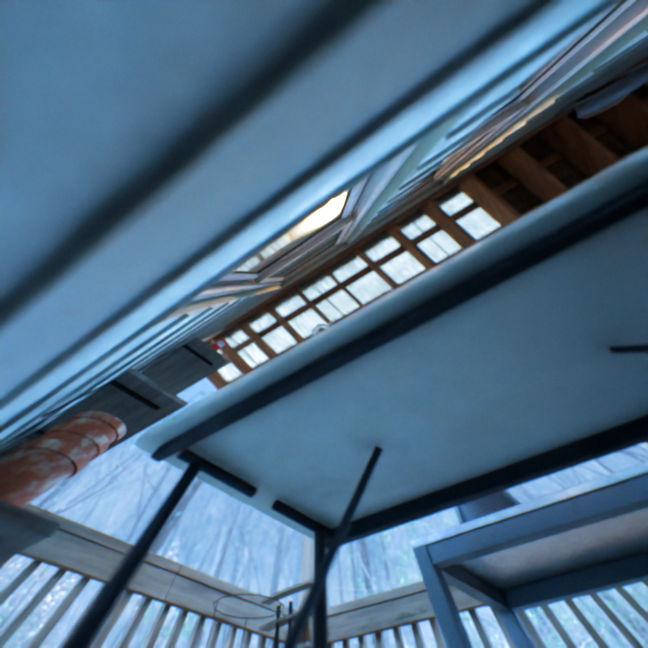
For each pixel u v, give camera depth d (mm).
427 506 440
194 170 113
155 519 294
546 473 394
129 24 60
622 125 1654
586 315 311
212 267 288
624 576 501
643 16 537
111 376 688
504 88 304
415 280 308
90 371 432
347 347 310
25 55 54
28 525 339
